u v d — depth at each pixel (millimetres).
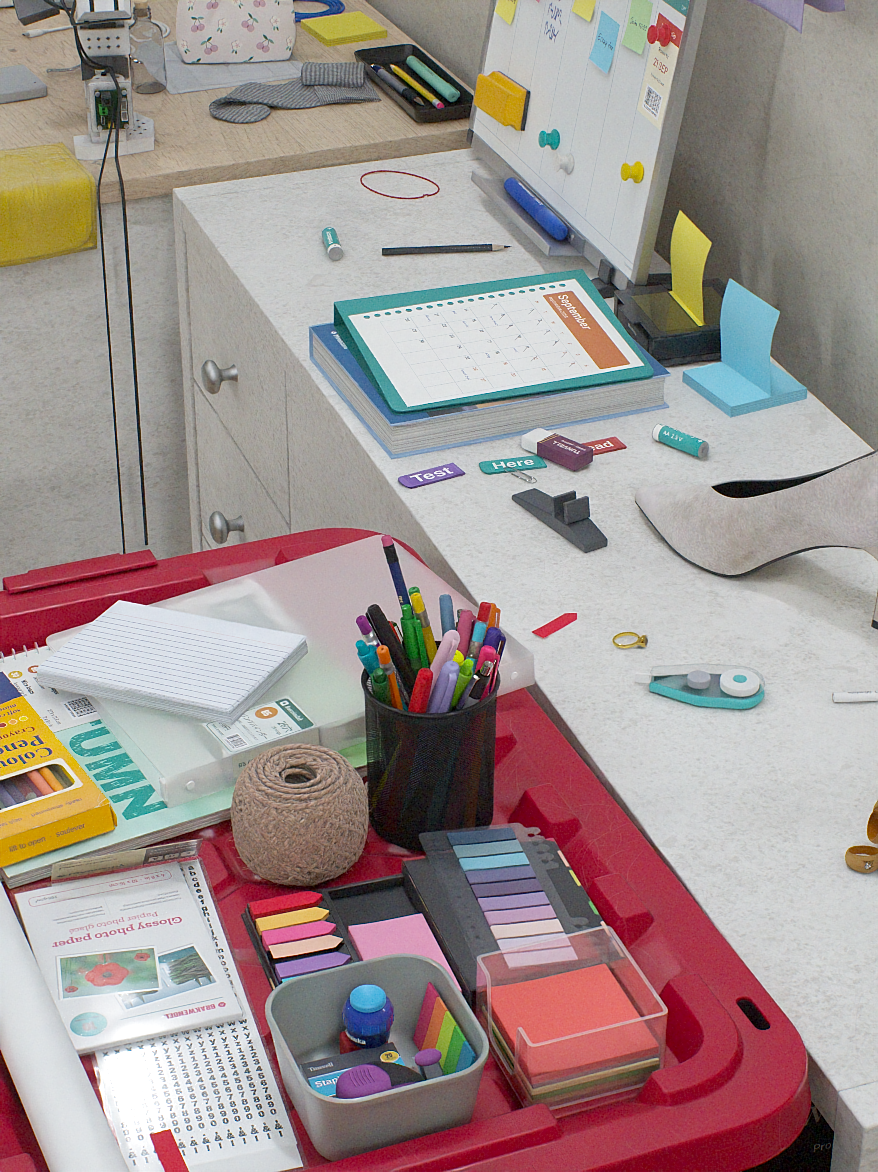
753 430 2124
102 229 2593
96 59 2670
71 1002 1482
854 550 1954
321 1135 1369
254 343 2386
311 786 1566
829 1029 1481
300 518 2341
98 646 1757
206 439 2645
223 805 1641
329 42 2957
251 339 2394
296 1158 1382
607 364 2141
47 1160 1351
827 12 2049
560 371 2130
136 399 2709
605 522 1992
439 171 2616
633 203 2302
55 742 1668
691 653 1829
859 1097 1431
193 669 1719
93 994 1488
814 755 1719
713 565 1916
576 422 2132
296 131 2726
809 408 2159
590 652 1830
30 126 2739
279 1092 1434
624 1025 1438
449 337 2167
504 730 1698
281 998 1424
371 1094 1363
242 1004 1483
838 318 2232
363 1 3100
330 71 2816
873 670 1809
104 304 2688
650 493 1976
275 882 1584
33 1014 1426
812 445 2102
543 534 1976
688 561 1934
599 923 1535
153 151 2677
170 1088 1428
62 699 1744
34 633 1831
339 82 2814
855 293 2196
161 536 2851
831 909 1577
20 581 1869
